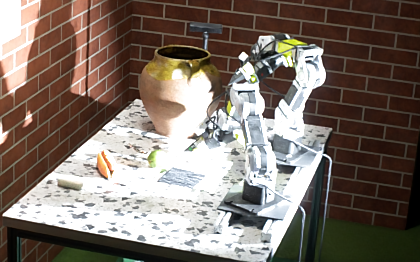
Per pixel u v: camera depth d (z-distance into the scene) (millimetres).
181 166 3499
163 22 5066
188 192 3291
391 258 4693
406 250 4778
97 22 4648
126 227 3025
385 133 4876
